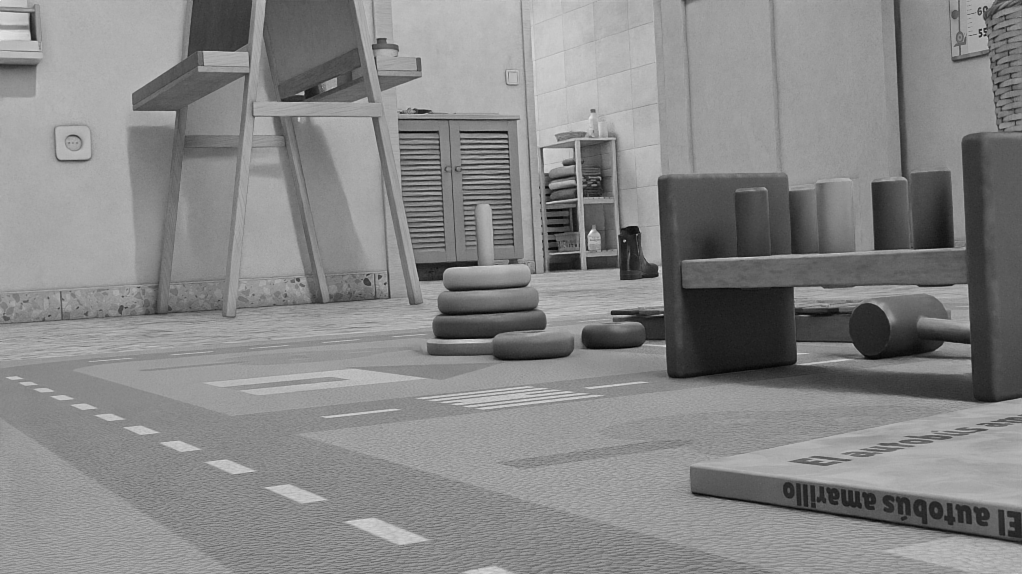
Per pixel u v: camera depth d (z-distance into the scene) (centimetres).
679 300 81.3
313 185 336.0
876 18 308.2
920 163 316.9
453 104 699.5
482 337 112.4
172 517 43.6
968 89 302.5
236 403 81.1
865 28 311.7
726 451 51.4
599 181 853.4
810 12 330.9
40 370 122.7
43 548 39.6
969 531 34.7
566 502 42.5
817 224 73.5
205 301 321.2
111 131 311.9
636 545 35.7
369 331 172.5
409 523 40.4
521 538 37.4
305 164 335.0
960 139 305.5
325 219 337.5
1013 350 62.1
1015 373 62.2
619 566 33.4
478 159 661.4
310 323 209.2
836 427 56.4
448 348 112.6
